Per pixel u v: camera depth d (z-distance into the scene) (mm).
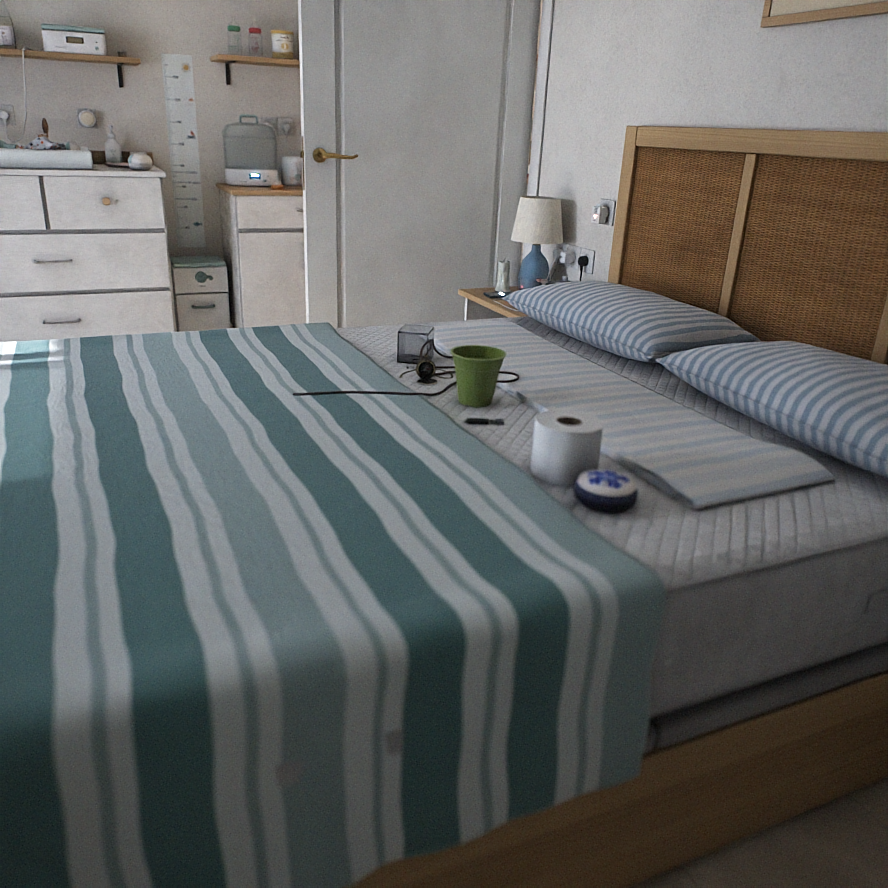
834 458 1451
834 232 1856
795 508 1246
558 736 1012
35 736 721
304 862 900
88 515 1116
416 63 2785
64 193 3254
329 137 2751
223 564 1009
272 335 2088
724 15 2123
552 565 1037
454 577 1002
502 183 3087
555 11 2831
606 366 1964
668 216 2371
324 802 882
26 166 3192
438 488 1248
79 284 3402
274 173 3863
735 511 1227
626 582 996
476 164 3016
